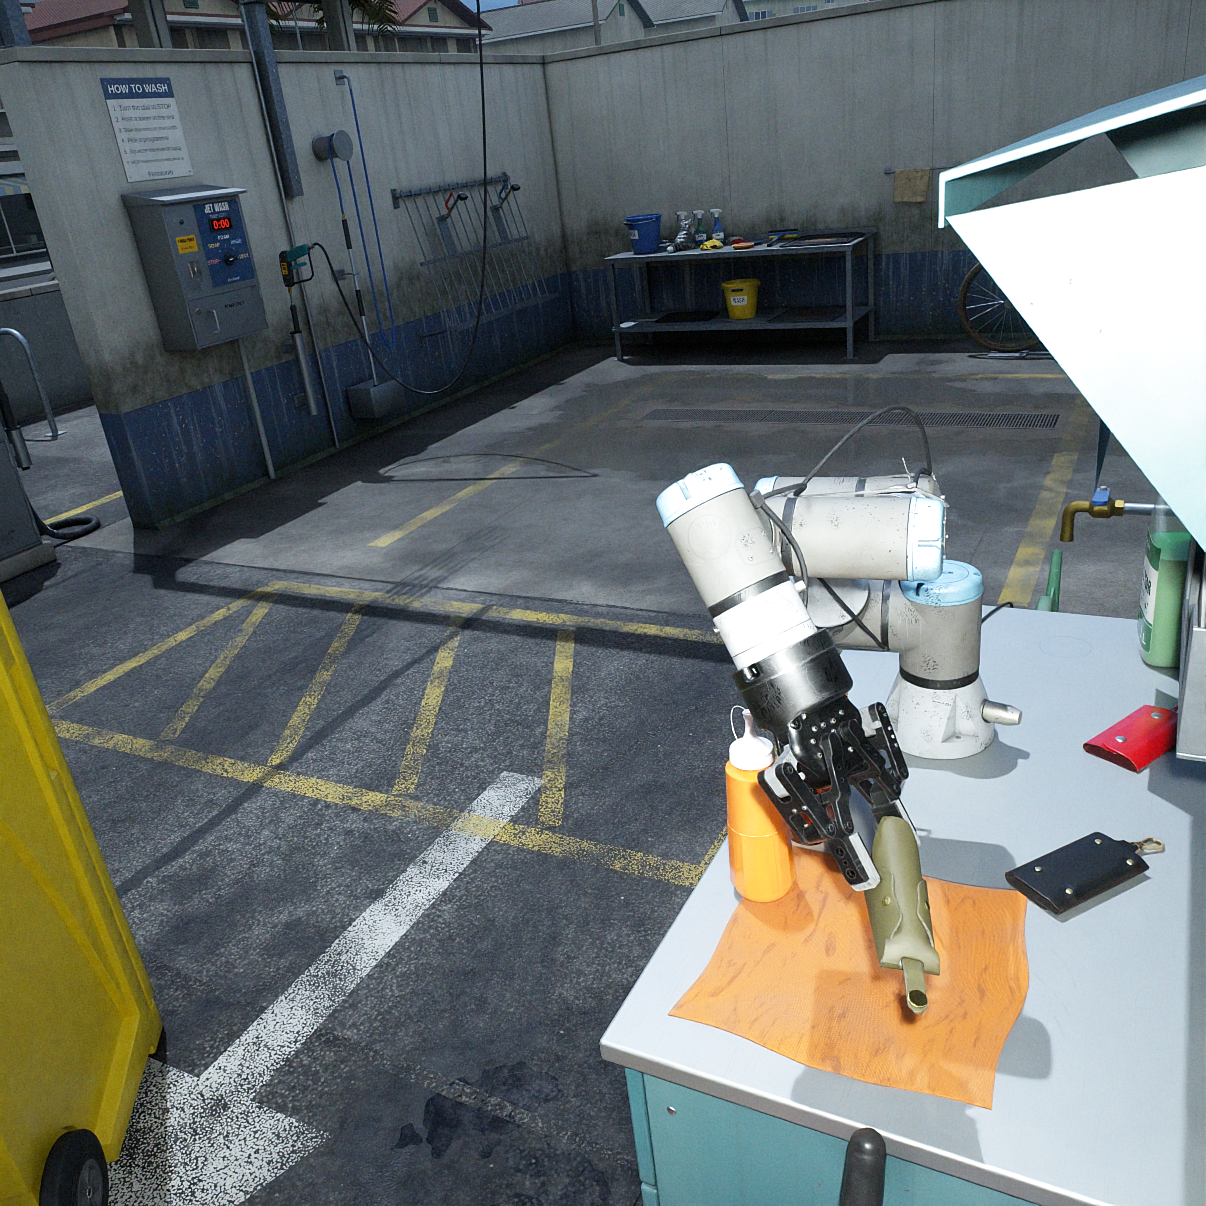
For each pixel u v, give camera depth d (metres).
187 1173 1.898
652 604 3.963
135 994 2.106
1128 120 0.460
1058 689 1.323
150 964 2.422
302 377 6.204
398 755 3.160
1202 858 1.012
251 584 4.625
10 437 5.028
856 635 1.201
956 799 1.139
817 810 0.696
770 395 6.736
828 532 0.788
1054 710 1.280
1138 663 1.360
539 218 8.468
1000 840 1.069
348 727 3.351
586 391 7.421
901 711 1.226
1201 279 0.471
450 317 7.560
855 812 1.137
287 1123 1.976
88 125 4.955
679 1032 0.887
